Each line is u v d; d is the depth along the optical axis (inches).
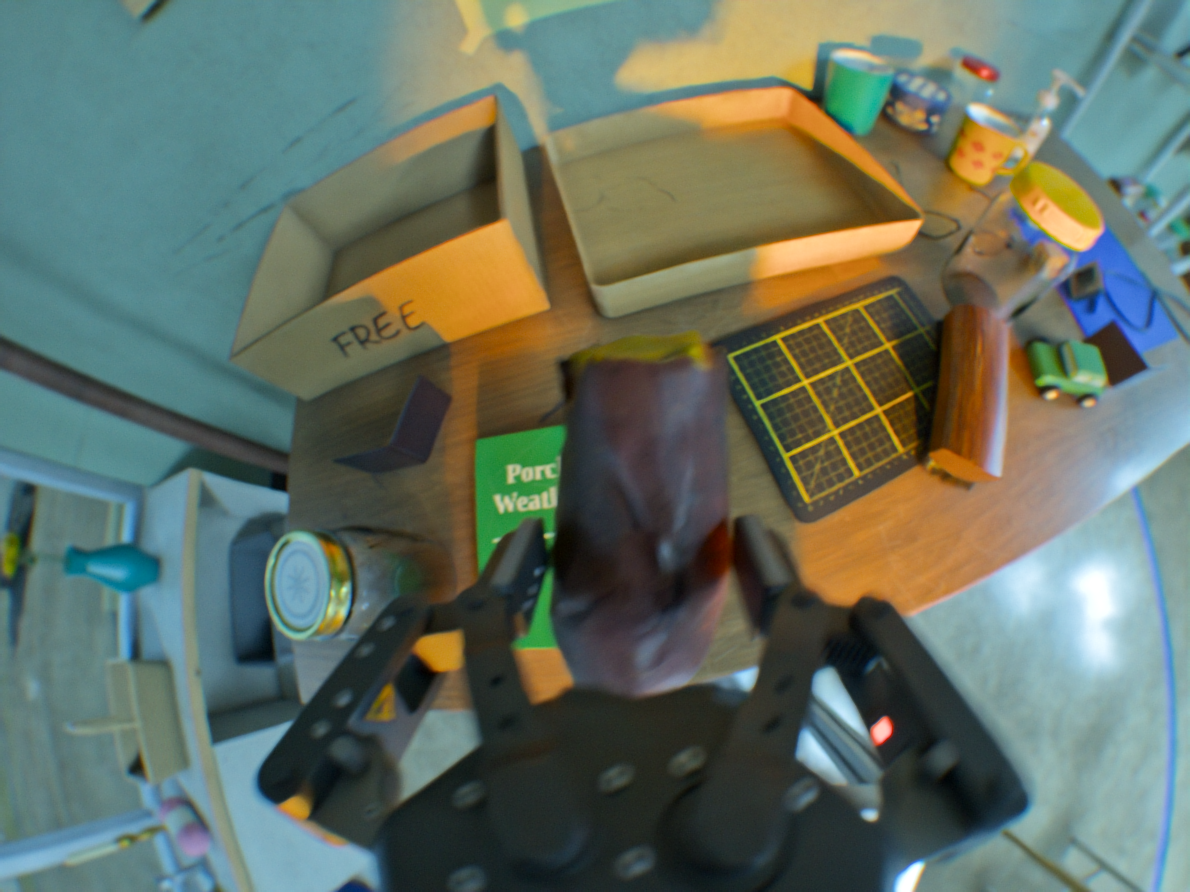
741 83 16.35
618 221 15.39
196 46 6.79
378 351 14.14
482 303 13.29
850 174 14.04
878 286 12.41
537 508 11.49
